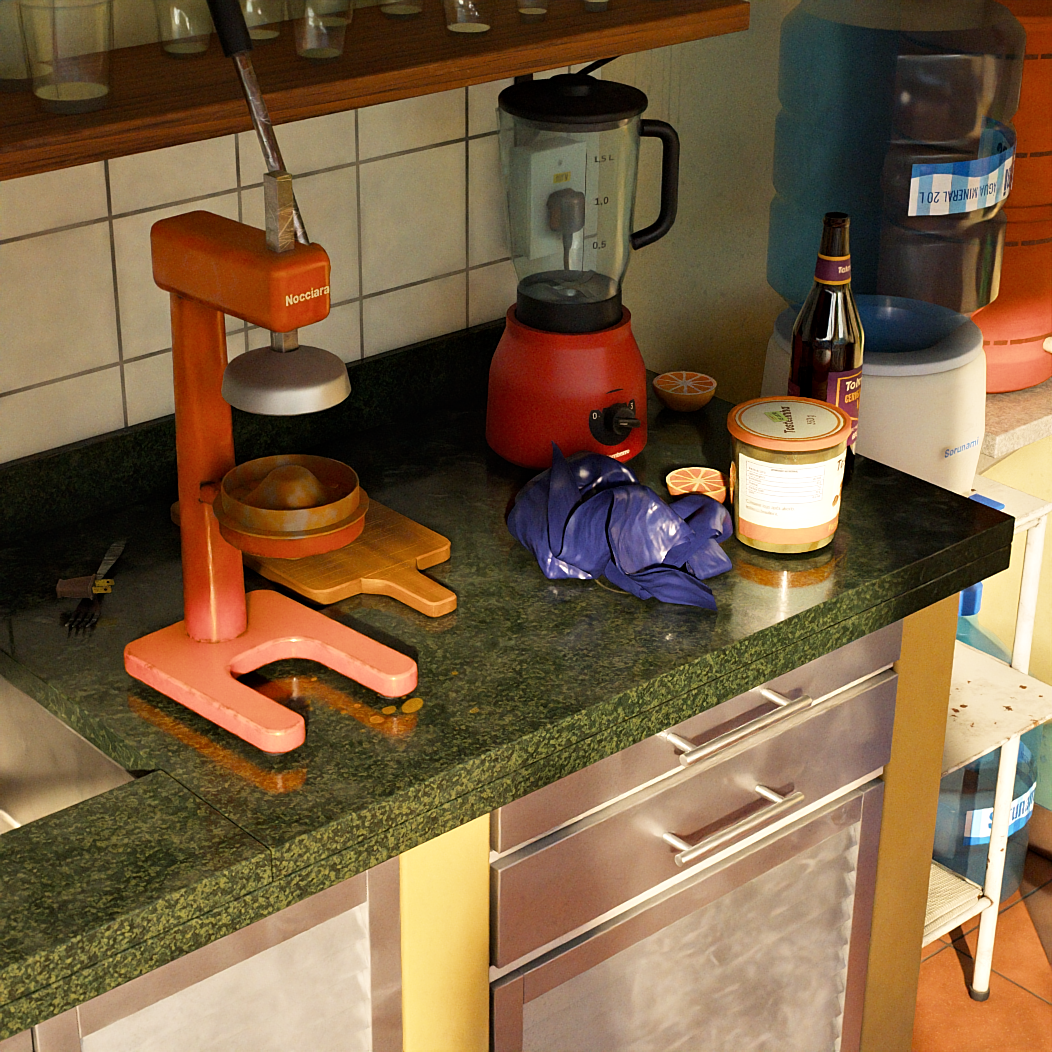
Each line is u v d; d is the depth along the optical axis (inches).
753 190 106.84
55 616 78.08
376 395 93.57
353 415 93.07
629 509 79.22
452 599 78.41
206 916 63.85
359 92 76.86
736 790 82.58
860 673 85.61
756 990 88.98
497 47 80.89
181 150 83.28
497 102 93.25
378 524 83.87
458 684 73.90
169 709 72.19
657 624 77.98
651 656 75.82
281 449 91.01
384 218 91.19
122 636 76.76
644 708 74.56
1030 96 101.75
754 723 79.15
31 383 82.25
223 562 72.87
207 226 67.82
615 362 88.33
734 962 86.99
